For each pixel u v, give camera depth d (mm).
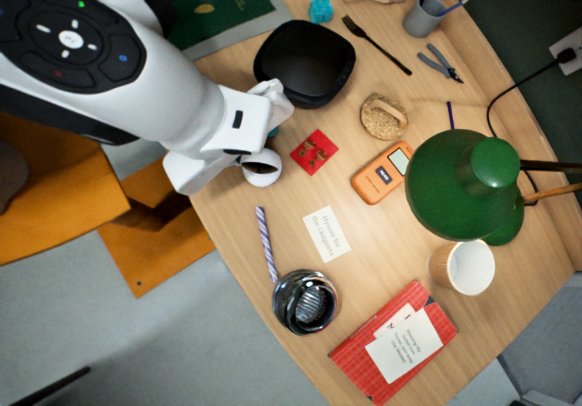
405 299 601
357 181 598
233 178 532
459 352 669
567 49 539
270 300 536
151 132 228
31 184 445
